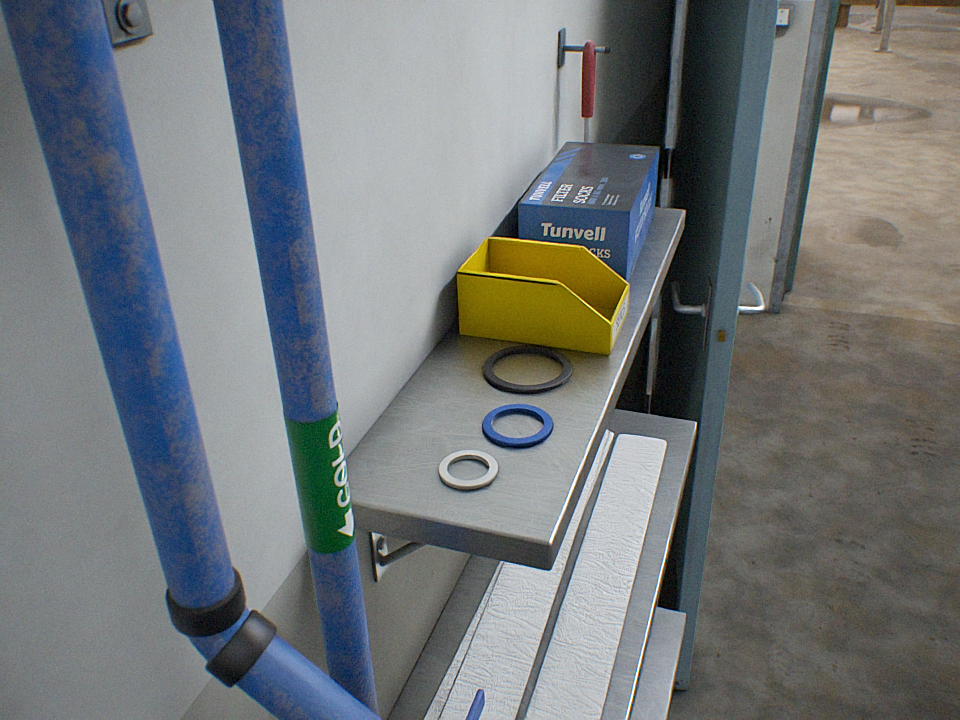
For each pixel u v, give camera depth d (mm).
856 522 2637
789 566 2483
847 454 2935
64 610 452
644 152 1155
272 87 413
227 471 578
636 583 1099
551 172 1092
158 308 352
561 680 969
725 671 2170
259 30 399
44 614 439
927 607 2334
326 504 537
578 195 1015
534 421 785
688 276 1973
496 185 1040
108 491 471
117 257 333
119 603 493
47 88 300
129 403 365
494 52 966
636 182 1049
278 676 442
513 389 827
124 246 332
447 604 1078
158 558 521
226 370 561
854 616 2313
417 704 950
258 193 438
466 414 799
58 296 419
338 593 575
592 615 1051
